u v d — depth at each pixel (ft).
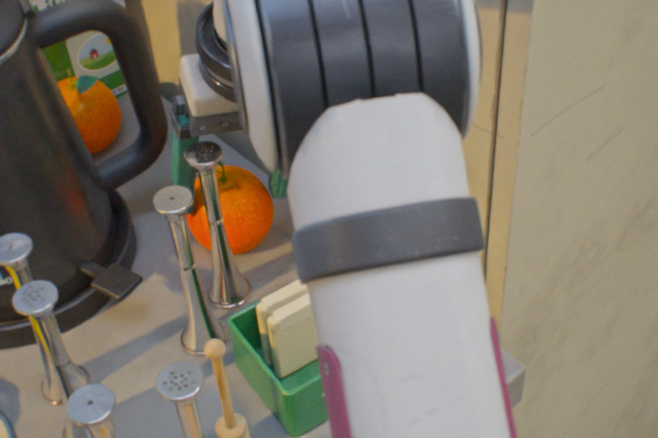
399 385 0.851
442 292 0.863
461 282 0.873
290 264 2.519
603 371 3.048
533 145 1.997
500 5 1.788
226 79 1.979
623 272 2.729
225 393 1.980
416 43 0.872
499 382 0.889
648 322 3.111
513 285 2.273
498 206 2.106
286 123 0.878
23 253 1.947
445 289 0.864
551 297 2.465
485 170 2.067
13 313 2.336
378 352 0.856
